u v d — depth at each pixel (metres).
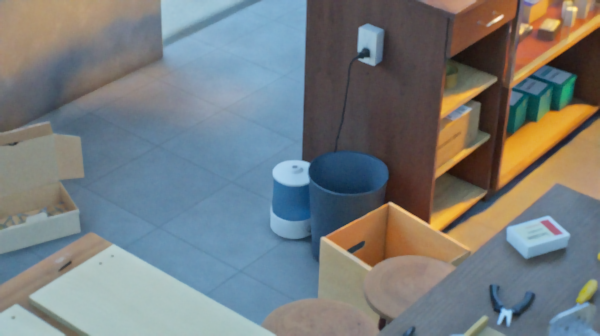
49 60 5.035
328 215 4.137
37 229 4.324
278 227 4.412
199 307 2.703
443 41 3.903
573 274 2.869
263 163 4.848
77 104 5.207
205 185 4.704
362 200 4.086
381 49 4.072
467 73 4.342
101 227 4.453
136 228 4.453
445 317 2.724
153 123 5.089
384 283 3.314
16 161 4.401
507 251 2.940
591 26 4.738
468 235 4.468
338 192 4.362
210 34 5.800
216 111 5.186
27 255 4.299
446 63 4.298
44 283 2.791
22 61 4.919
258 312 4.066
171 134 5.018
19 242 4.314
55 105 5.155
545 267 2.889
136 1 5.323
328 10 4.168
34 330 2.624
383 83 4.140
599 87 5.065
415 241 3.981
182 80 5.410
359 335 2.959
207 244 4.381
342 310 3.037
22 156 4.404
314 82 4.350
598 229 3.027
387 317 3.211
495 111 4.395
